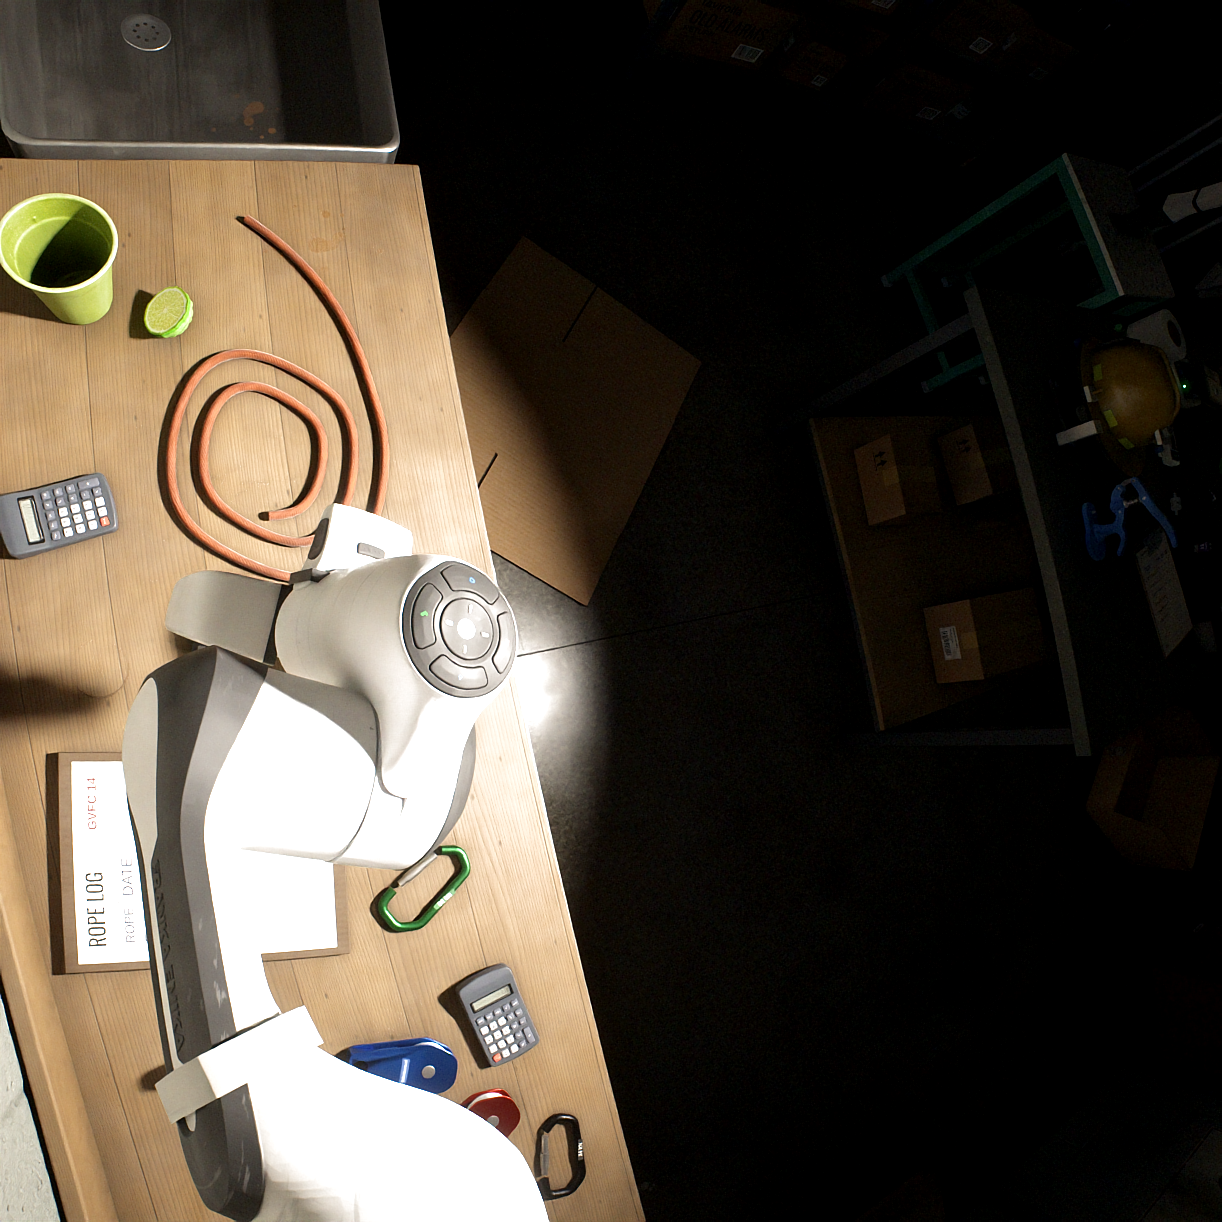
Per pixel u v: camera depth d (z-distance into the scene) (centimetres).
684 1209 177.3
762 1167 189.6
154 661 70.8
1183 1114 222.3
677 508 206.8
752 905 199.7
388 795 35.7
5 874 57.9
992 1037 237.2
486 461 183.2
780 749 210.8
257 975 26.0
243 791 30.5
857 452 211.7
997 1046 238.0
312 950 72.4
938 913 231.2
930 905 229.9
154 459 73.2
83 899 63.4
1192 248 343.0
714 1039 188.8
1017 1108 239.8
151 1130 63.1
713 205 231.2
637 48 211.1
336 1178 22.0
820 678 220.9
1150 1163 206.8
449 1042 78.0
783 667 215.2
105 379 71.7
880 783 226.3
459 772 39.2
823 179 259.1
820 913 209.6
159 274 75.3
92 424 70.6
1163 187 348.2
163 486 73.3
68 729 66.1
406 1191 22.5
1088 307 191.1
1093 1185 205.4
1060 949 260.0
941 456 231.7
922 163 292.7
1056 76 382.8
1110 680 150.4
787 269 241.3
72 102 85.3
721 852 197.7
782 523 222.7
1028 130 348.6
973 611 200.9
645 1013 181.4
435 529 86.1
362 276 86.1
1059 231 341.8
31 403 67.9
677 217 223.5
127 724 31.6
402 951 77.5
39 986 58.7
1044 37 229.2
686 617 203.0
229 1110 22.0
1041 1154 225.4
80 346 70.7
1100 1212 194.8
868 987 214.3
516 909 83.8
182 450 74.6
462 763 39.5
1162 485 176.7
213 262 78.2
